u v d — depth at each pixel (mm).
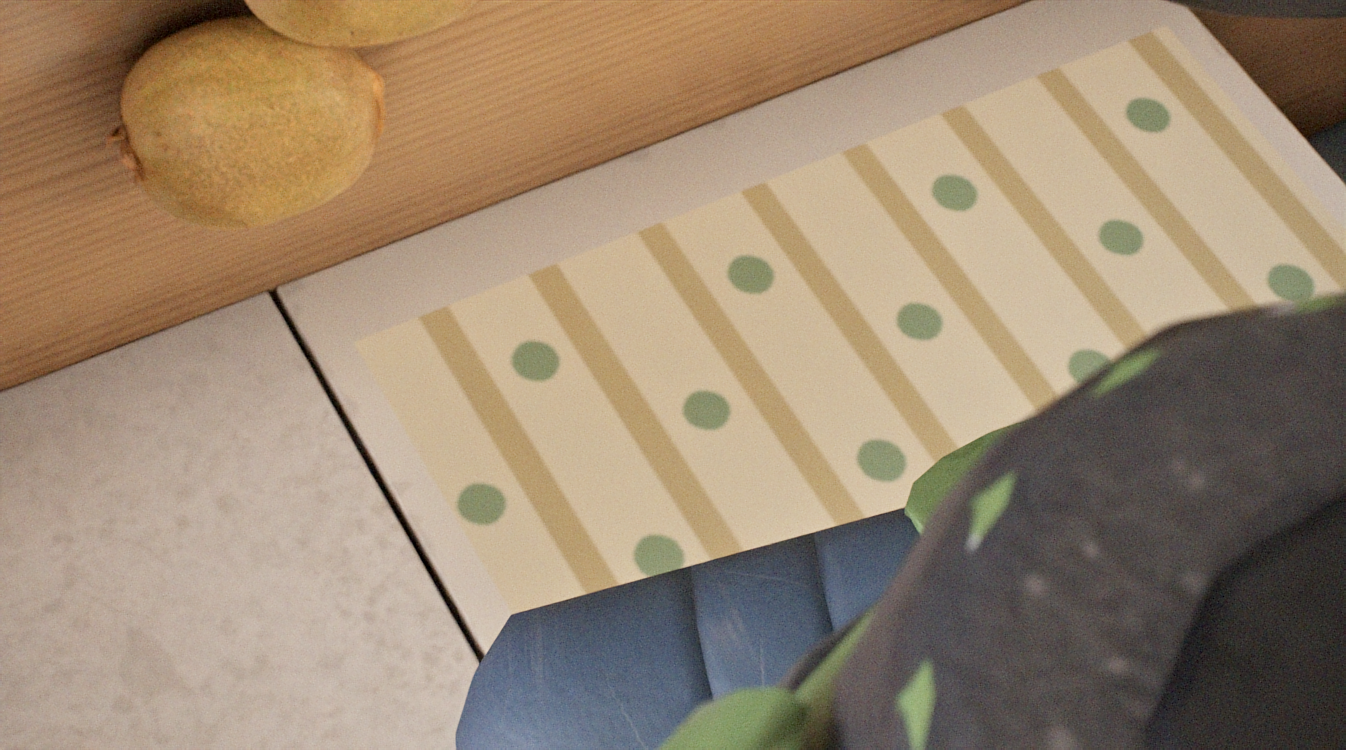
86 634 614
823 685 57
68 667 608
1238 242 693
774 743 50
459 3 564
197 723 601
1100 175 706
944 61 729
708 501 640
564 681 117
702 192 698
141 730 599
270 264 669
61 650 611
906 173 704
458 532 633
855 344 670
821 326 673
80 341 655
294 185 580
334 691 607
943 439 653
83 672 608
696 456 648
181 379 657
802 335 671
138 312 658
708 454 648
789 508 640
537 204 694
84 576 623
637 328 671
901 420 656
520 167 689
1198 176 706
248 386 657
